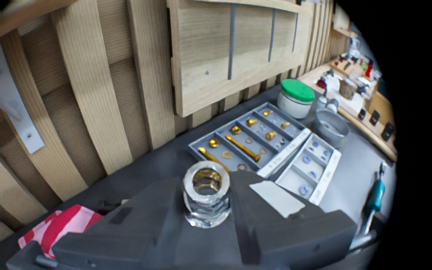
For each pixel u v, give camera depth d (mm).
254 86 471
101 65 223
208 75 296
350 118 391
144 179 329
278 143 363
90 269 53
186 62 255
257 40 313
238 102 502
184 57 248
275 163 313
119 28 217
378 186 229
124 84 281
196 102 316
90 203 301
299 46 432
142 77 272
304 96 373
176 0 186
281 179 306
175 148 373
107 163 327
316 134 372
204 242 252
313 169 313
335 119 380
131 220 83
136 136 359
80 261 53
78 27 173
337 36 795
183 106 304
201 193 305
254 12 262
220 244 247
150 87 292
